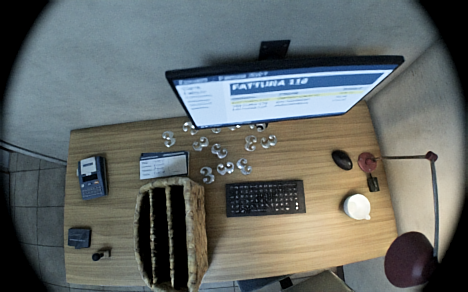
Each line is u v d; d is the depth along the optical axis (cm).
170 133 90.8
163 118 93.4
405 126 73.8
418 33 50.8
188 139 90.4
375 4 42.2
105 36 44.7
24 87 55.6
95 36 44.1
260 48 55.0
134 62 55.2
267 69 41.4
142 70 59.1
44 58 46.7
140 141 90.5
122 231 80.8
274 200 82.0
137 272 76.6
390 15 45.2
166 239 77.6
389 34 52.1
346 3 42.3
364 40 54.6
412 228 72.4
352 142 89.0
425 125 64.1
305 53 59.2
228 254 78.3
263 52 56.6
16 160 165.6
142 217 74.9
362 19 46.9
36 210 153.9
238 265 77.2
